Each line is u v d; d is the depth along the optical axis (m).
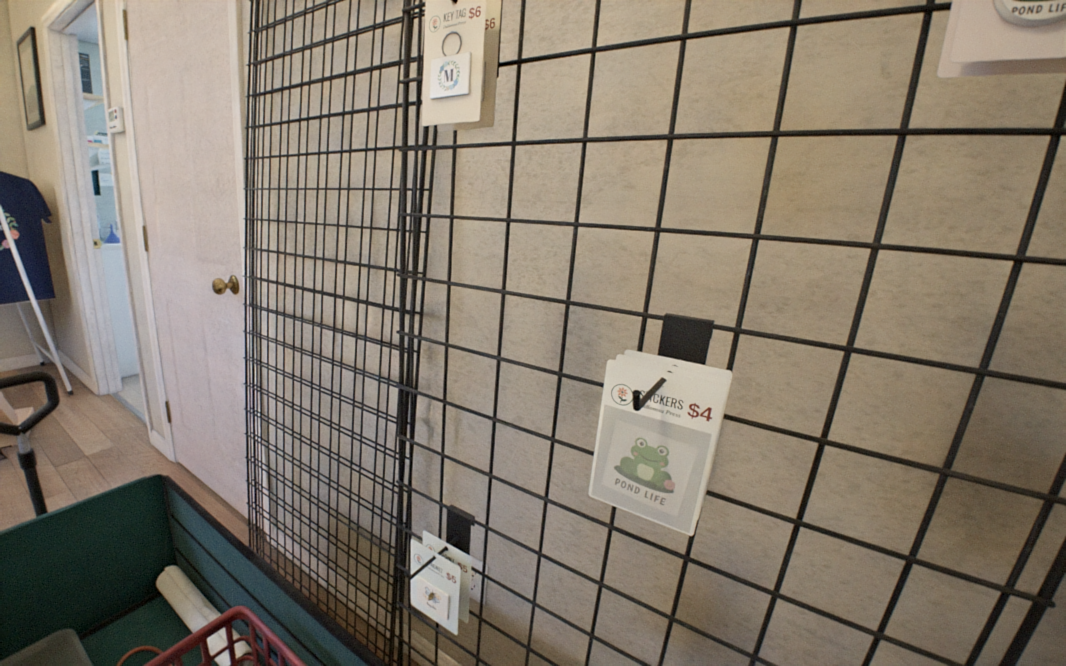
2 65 2.616
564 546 0.843
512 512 0.902
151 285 1.808
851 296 0.529
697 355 0.378
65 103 2.247
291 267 1.192
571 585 0.850
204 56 1.272
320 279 1.127
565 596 0.863
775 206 0.558
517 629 0.955
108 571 0.966
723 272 0.607
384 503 1.144
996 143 0.432
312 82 0.957
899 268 0.498
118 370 2.707
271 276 1.257
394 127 0.824
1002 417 0.466
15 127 2.735
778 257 0.566
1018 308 0.444
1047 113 0.406
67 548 0.892
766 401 0.604
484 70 0.414
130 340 2.942
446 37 0.407
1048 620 0.465
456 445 0.957
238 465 1.630
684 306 0.644
